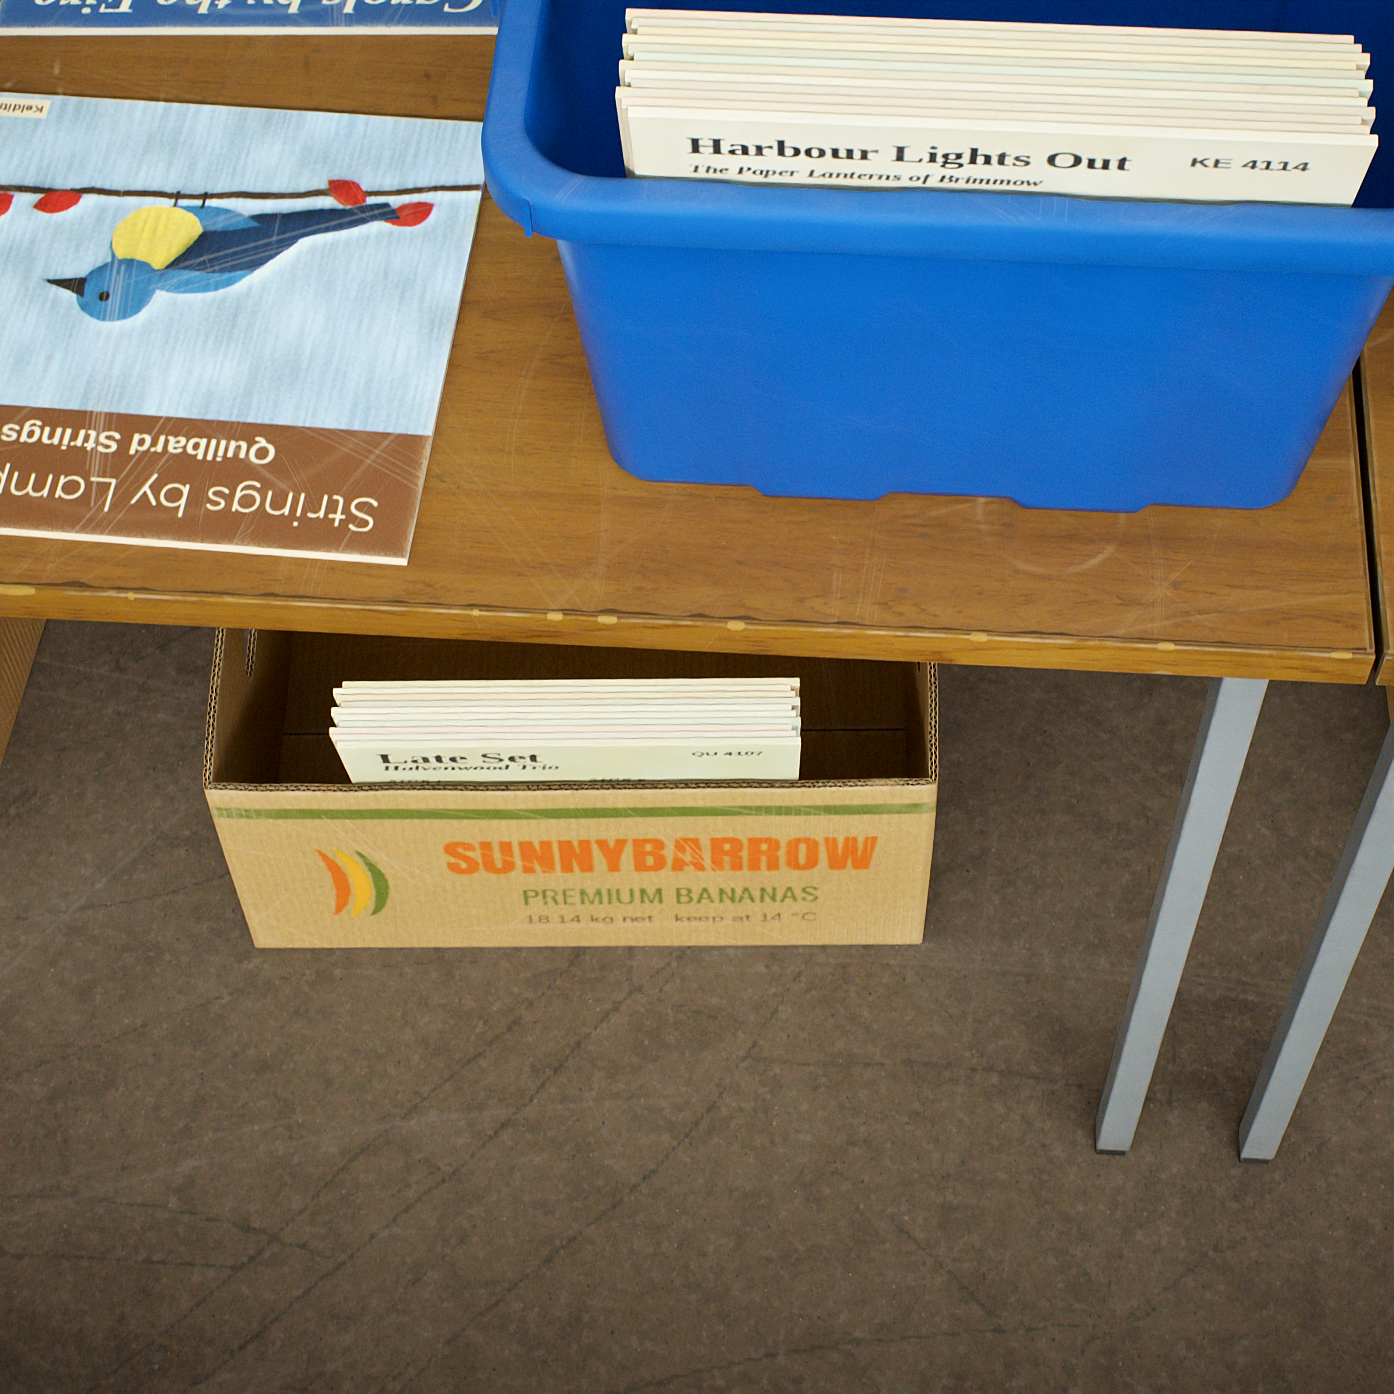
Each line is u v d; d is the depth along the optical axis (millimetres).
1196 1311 1890
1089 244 1152
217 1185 1957
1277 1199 1935
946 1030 2015
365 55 1580
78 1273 1922
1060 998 2028
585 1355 1881
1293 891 2075
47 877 2103
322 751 2154
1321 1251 1913
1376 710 2165
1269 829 2106
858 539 1377
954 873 2089
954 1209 1936
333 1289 1911
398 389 1431
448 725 1804
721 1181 1951
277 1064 2010
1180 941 1671
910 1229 1928
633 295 1245
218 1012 2035
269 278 1477
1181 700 2174
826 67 1134
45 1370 1882
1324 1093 1980
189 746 2168
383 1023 2027
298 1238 1933
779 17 1152
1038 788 2131
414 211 1502
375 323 1457
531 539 1381
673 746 1795
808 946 2056
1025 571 1363
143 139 1538
